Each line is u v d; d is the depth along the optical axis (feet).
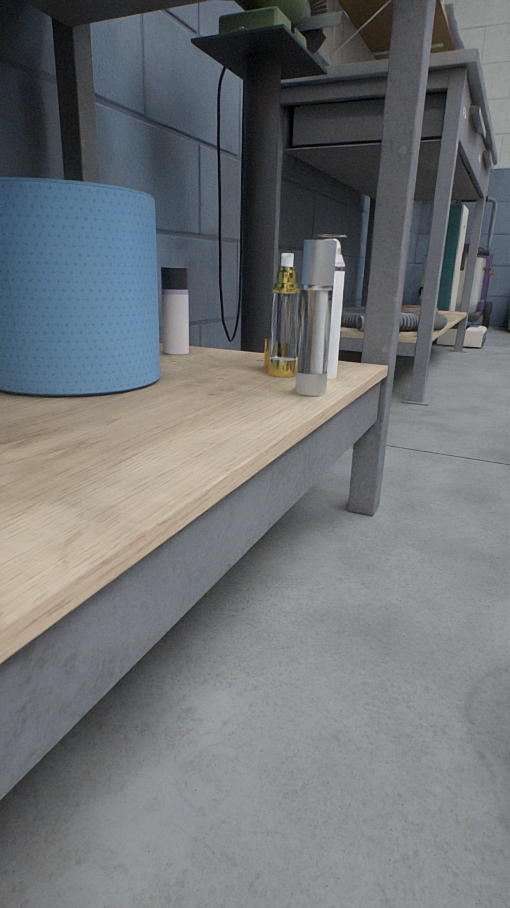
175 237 4.386
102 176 3.539
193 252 4.660
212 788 1.333
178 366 2.376
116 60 3.487
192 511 1.040
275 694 1.635
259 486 1.402
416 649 1.850
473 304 10.962
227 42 3.442
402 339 5.246
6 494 1.019
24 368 1.720
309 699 1.620
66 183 1.563
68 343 1.701
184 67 4.132
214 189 4.803
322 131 5.186
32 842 1.196
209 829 1.236
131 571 0.930
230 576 2.252
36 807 1.273
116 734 1.478
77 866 1.152
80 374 1.742
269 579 2.239
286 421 1.569
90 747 1.436
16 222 1.576
